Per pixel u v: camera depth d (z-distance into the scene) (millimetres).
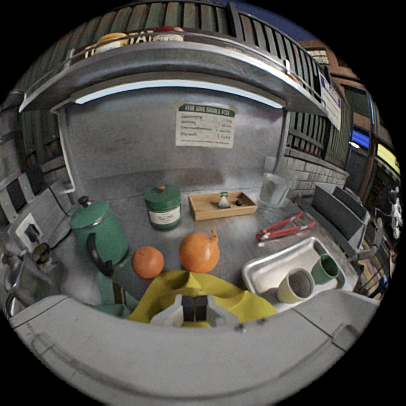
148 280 212
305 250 248
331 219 356
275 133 408
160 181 461
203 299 82
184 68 174
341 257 192
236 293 187
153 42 79
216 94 305
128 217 368
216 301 129
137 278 213
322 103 366
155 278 216
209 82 215
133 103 281
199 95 303
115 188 436
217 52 105
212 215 361
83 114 248
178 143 387
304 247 252
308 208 472
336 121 439
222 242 296
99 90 170
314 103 158
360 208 298
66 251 234
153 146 377
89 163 350
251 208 378
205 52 107
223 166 464
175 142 383
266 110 347
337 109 358
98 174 381
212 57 122
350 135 551
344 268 158
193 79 205
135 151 372
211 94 304
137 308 149
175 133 366
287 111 334
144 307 157
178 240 301
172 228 335
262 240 293
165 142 377
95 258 146
